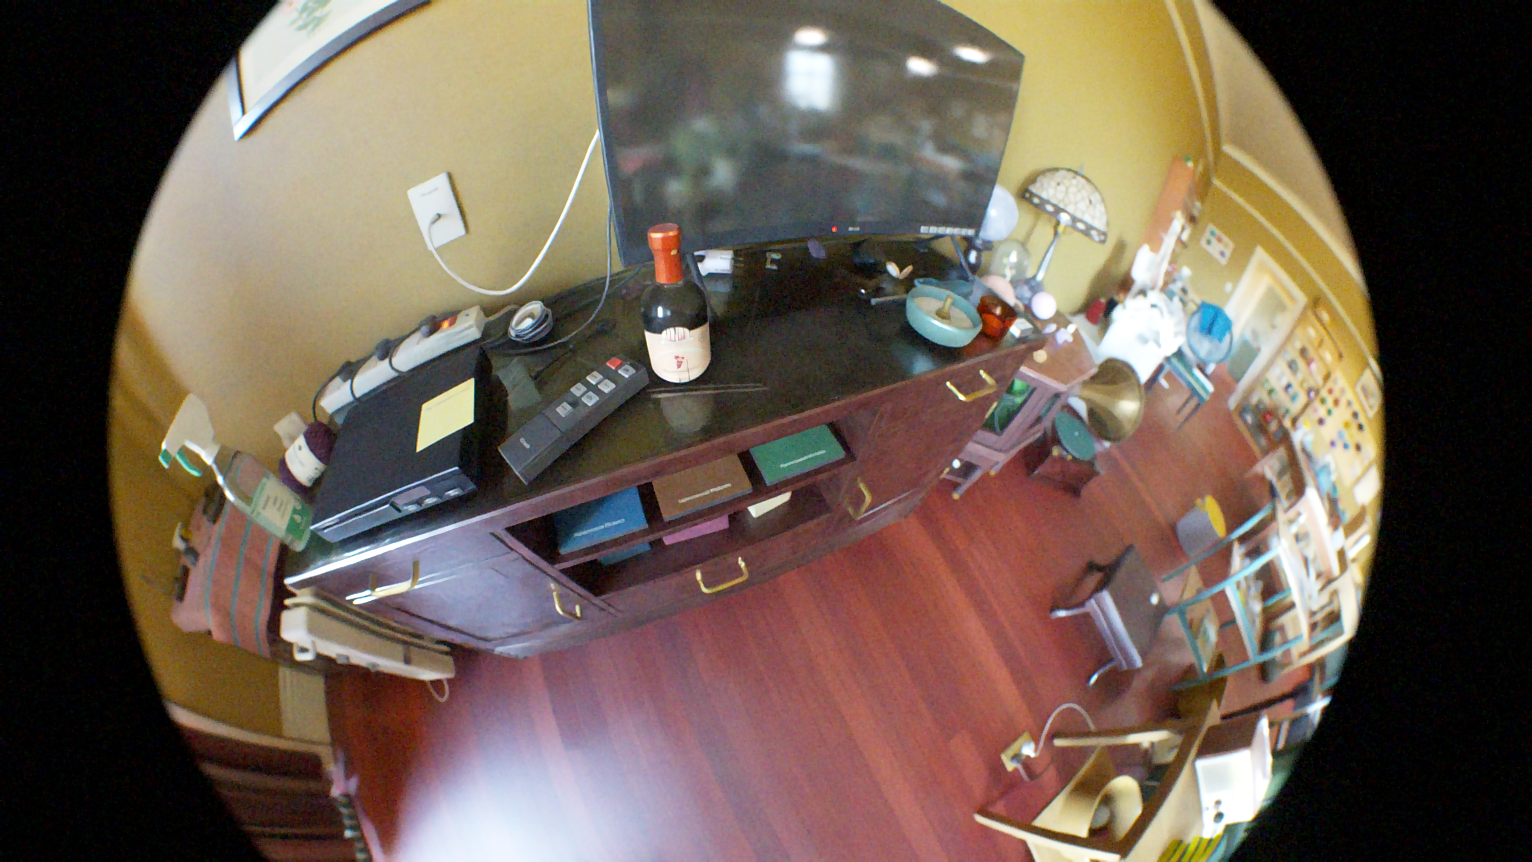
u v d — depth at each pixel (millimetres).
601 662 836
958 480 1109
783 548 771
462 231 395
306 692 398
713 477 526
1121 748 463
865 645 881
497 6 151
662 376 370
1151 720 469
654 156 323
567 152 392
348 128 155
